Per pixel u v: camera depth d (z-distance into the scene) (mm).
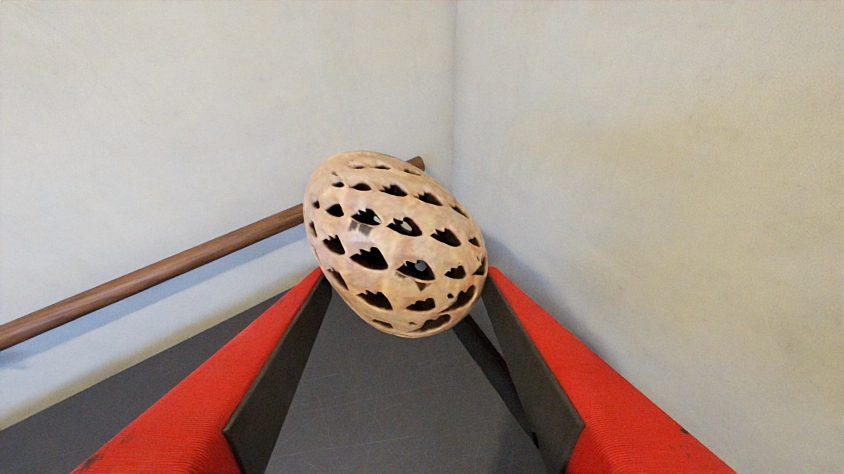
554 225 596
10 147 395
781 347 346
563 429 57
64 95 388
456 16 579
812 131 256
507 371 1203
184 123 473
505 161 643
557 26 412
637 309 506
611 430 50
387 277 83
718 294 381
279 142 569
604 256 518
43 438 402
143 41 391
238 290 772
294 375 80
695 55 301
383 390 405
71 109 400
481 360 1274
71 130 413
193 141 496
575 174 496
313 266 856
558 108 469
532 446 351
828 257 281
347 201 82
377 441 367
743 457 452
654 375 537
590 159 458
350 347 448
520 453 347
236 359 65
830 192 262
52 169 430
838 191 258
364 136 654
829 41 230
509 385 1201
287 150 588
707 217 354
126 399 426
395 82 607
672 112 339
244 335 73
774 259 317
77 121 410
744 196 316
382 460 354
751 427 420
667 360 497
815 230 281
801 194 278
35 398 679
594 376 62
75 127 413
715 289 382
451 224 89
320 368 432
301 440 375
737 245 340
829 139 250
